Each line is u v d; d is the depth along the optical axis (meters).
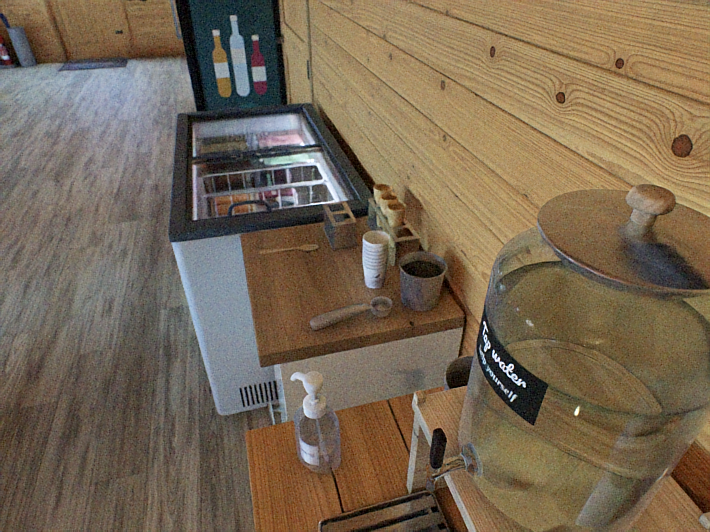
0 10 6.175
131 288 2.549
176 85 5.783
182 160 1.744
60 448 1.769
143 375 2.056
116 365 2.103
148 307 2.422
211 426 1.847
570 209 0.373
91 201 3.352
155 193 3.453
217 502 1.604
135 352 2.167
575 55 0.626
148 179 3.643
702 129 0.475
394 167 1.392
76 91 5.570
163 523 1.548
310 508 0.683
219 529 1.532
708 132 0.470
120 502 1.604
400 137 1.305
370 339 1.018
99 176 3.685
